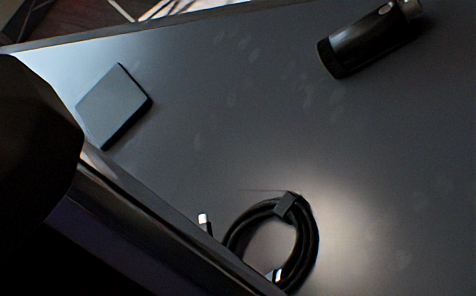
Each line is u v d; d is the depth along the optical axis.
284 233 0.537
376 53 0.571
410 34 0.560
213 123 0.656
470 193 0.464
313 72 0.614
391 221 0.488
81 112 0.788
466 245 0.446
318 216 0.527
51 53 0.927
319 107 0.587
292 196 0.534
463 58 0.527
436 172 0.488
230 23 0.726
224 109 0.658
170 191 0.640
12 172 0.121
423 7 0.579
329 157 0.552
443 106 0.514
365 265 0.481
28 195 0.124
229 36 0.715
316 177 0.549
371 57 0.574
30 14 2.964
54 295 0.141
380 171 0.516
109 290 0.147
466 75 0.517
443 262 0.449
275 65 0.649
